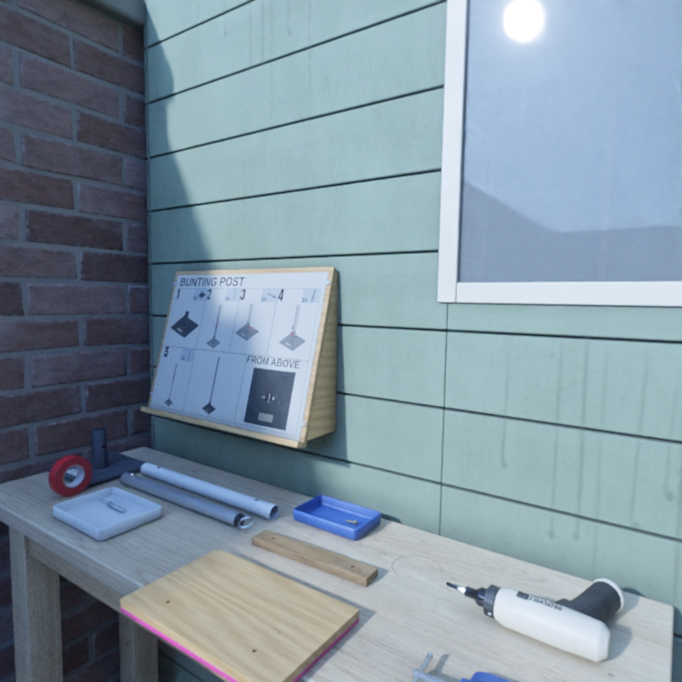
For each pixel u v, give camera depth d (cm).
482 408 75.9
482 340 75.2
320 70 88.8
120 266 117.8
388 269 83.6
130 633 113.9
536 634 53.6
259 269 98.3
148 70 116.2
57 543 76.3
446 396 79.1
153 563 69.4
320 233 91.1
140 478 95.8
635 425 64.5
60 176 105.6
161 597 59.1
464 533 78.9
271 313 94.0
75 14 105.7
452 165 75.5
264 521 83.0
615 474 66.1
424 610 59.8
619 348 64.9
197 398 100.6
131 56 116.8
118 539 76.1
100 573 69.6
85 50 107.9
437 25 76.0
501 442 74.6
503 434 74.3
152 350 122.4
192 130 109.0
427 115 77.9
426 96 77.8
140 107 119.3
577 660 51.9
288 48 92.5
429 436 81.3
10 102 96.9
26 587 93.4
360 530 77.1
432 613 59.3
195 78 107.3
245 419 92.3
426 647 53.5
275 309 93.7
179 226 113.5
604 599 57.0
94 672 119.0
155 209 118.2
